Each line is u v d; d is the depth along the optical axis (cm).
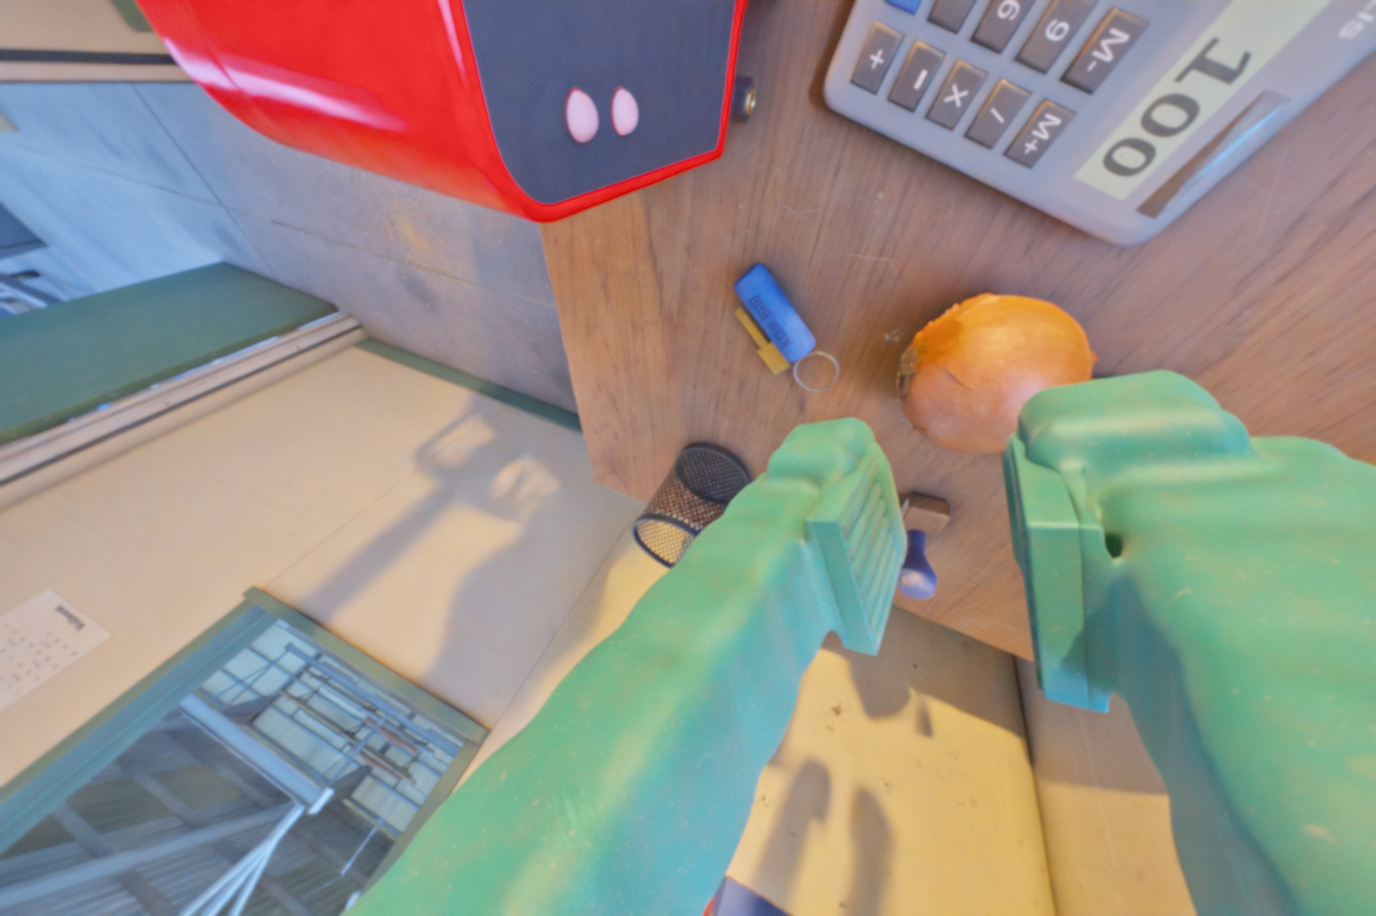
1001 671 62.5
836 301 21.9
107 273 281.8
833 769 51.9
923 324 20.9
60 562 106.4
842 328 22.8
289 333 169.6
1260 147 13.0
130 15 106.8
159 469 129.6
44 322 150.1
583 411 39.1
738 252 22.2
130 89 137.5
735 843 5.6
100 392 130.1
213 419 146.9
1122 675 5.5
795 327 22.2
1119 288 16.8
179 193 171.5
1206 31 11.0
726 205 20.8
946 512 27.3
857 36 14.1
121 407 130.6
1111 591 5.2
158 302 167.0
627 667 5.9
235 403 153.7
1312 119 12.3
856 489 8.2
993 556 30.4
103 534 112.8
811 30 15.2
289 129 7.8
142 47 110.6
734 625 6.2
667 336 28.4
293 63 6.4
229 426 145.2
